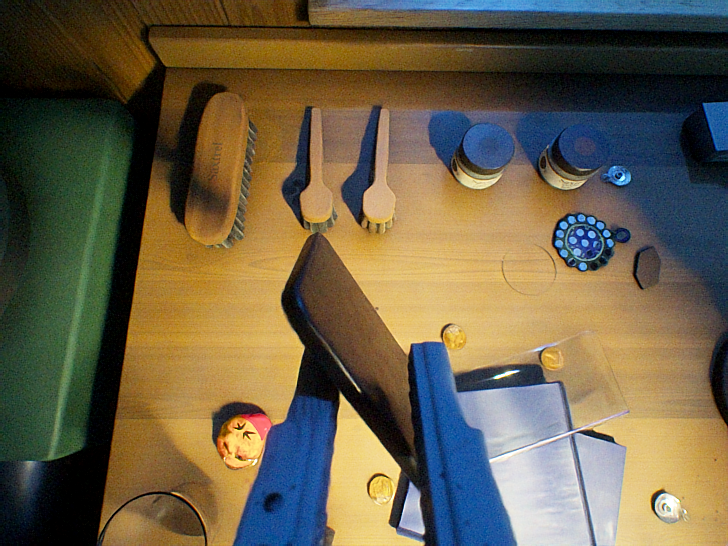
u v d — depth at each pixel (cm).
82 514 74.6
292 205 41.7
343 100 44.9
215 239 36.5
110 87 54.7
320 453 8.3
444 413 9.2
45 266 43.7
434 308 39.3
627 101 45.6
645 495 35.5
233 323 38.6
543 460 33.8
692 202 42.6
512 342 38.6
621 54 43.4
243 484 35.1
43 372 40.9
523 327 39.0
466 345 38.5
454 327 38.5
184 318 38.6
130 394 36.8
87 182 46.2
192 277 39.6
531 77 46.2
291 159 43.0
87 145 47.4
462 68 45.5
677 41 42.9
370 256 40.5
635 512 35.2
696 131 43.5
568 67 45.3
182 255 40.1
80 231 44.7
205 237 36.3
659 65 45.0
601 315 39.4
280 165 42.8
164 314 38.7
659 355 38.6
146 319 38.5
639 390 37.7
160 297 39.1
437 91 45.5
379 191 38.9
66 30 45.6
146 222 40.9
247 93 44.9
